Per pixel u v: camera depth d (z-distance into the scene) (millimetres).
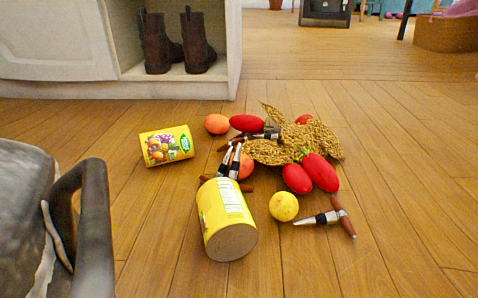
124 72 891
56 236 127
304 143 543
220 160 600
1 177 119
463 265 376
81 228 80
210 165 583
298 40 1901
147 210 466
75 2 745
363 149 642
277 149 529
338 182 494
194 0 1012
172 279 357
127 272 362
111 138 685
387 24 2859
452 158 607
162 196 497
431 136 698
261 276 361
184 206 475
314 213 462
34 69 843
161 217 452
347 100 914
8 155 131
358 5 4144
